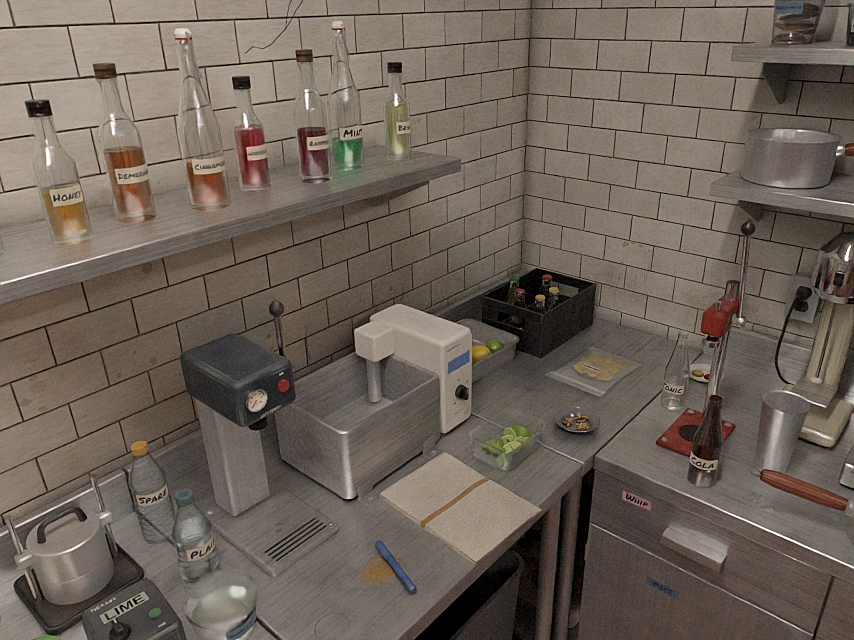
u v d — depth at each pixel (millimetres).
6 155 1056
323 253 1612
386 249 1775
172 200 1211
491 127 1974
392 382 1623
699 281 1912
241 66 1318
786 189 1475
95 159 1159
